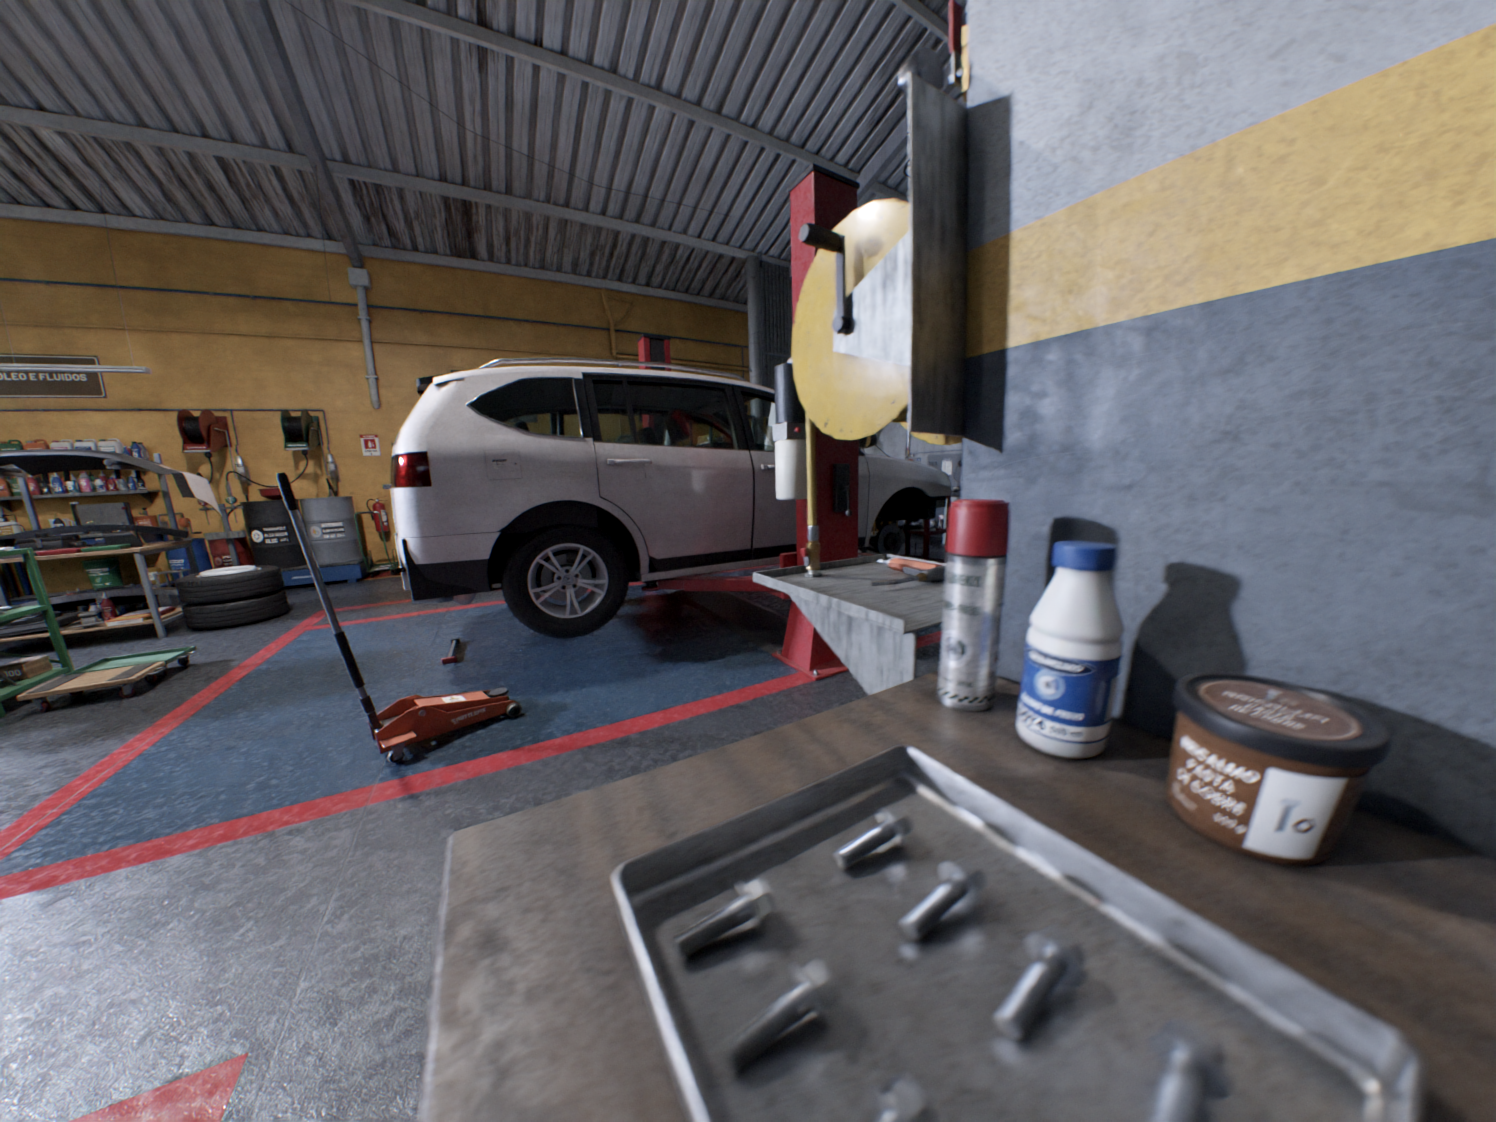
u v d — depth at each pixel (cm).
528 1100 15.1
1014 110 41.3
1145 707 39.7
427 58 378.2
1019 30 39.3
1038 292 42.8
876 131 537.7
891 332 58.5
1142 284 35.4
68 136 350.1
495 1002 18.5
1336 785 21.7
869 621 58.2
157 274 457.3
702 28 402.0
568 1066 16.2
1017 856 25.9
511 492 233.6
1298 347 28.1
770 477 315.4
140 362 463.3
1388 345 24.5
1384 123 22.8
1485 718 22.9
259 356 521.8
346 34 341.0
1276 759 22.7
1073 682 33.9
